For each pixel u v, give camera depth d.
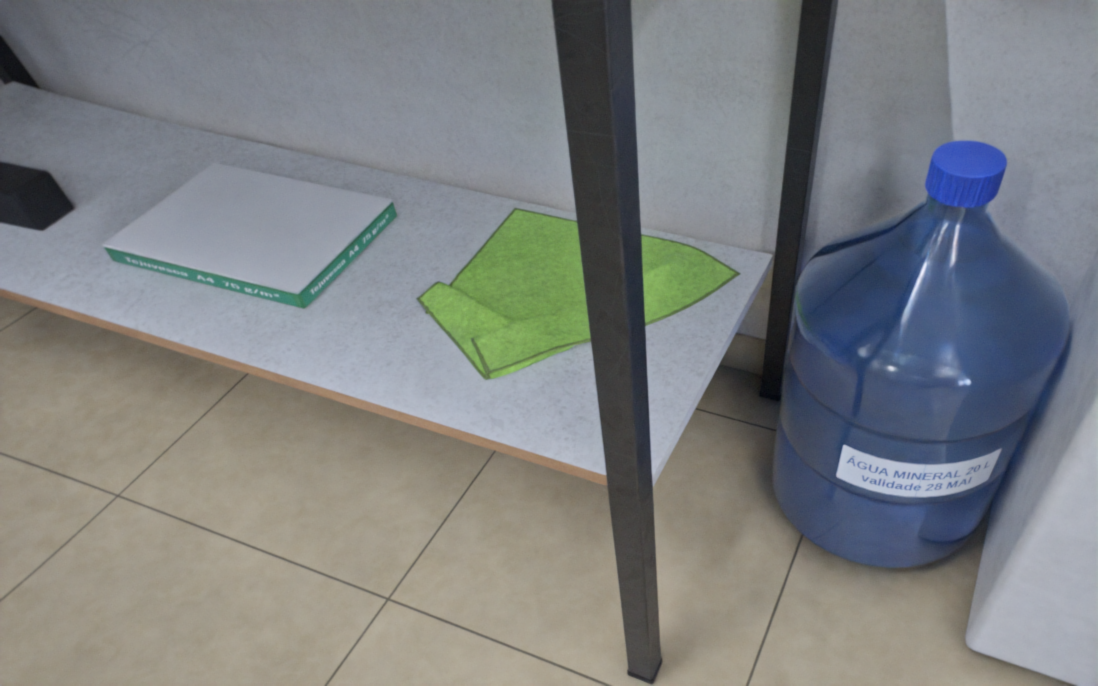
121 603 1.065
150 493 1.182
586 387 0.912
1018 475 0.923
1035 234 0.955
